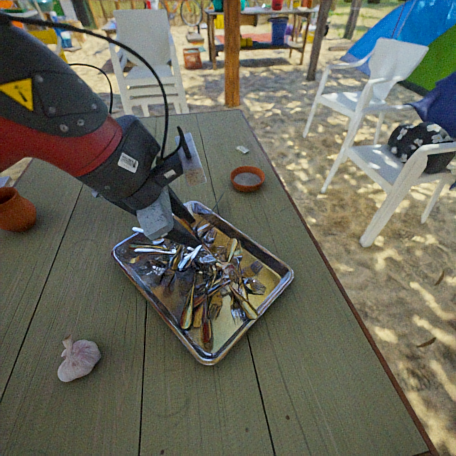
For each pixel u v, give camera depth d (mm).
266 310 441
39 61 197
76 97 220
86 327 419
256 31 7014
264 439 318
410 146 1338
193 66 4234
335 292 466
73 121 221
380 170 1320
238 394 352
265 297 457
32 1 5140
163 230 327
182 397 350
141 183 299
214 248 533
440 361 1049
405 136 1370
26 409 340
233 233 548
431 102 1398
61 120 215
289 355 389
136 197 315
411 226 1614
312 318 431
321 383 362
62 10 6500
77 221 598
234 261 514
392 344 1096
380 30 4023
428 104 1406
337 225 1618
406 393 969
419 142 1300
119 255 508
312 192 1860
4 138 214
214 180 718
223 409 340
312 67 3576
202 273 485
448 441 865
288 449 312
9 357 386
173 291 465
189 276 488
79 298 456
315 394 352
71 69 227
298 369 375
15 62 186
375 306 1223
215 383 362
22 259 518
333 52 5172
